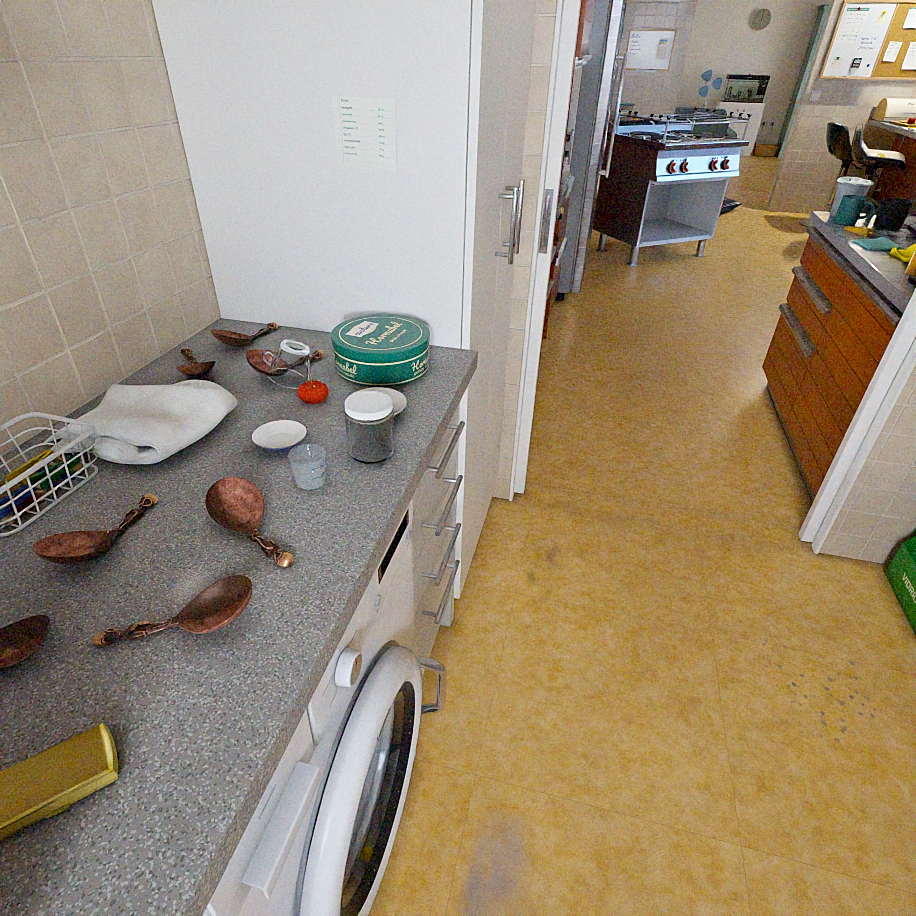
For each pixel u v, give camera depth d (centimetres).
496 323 161.2
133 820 50.3
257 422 102.5
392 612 100.3
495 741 150.6
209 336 131.4
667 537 215.5
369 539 79.0
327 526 80.9
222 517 80.2
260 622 67.3
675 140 439.6
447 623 179.0
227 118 115.0
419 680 108.5
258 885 57.9
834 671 170.7
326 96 108.6
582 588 194.0
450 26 98.4
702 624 183.2
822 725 157.0
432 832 133.1
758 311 406.9
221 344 128.2
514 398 206.0
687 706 160.2
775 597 193.1
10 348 91.2
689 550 210.2
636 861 129.6
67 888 46.3
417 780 142.3
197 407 97.6
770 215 646.7
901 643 179.6
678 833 134.4
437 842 131.5
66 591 70.5
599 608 187.2
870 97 592.4
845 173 583.8
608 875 127.3
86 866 47.5
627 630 180.5
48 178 93.0
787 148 629.9
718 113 744.1
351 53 103.9
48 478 80.8
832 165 628.9
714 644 177.1
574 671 168.1
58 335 98.9
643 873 127.8
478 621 181.7
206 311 135.1
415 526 115.2
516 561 203.4
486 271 134.9
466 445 145.3
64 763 52.2
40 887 46.4
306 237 124.3
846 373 211.3
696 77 994.0
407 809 136.9
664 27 599.6
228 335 128.6
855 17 563.1
